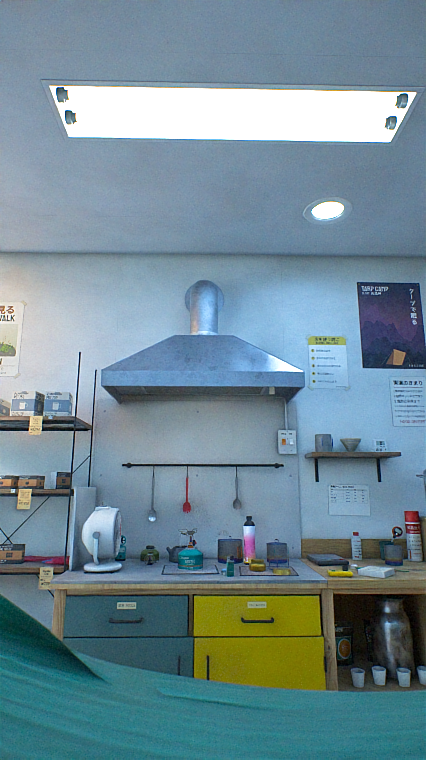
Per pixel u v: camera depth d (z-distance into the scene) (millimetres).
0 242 2621
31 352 2589
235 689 670
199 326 2421
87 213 2346
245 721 570
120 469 2440
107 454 2457
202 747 504
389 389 2581
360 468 2478
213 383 2098
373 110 1816
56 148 1901
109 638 1730
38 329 2621
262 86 1603
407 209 2308
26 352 2588
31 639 683
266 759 496
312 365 2602
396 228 2475
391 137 1842
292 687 1705
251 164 1992
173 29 1410
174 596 1768
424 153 1925
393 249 2690
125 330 2630
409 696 672
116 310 2656
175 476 2438
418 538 2275
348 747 521
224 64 1525
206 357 2194
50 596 2303
